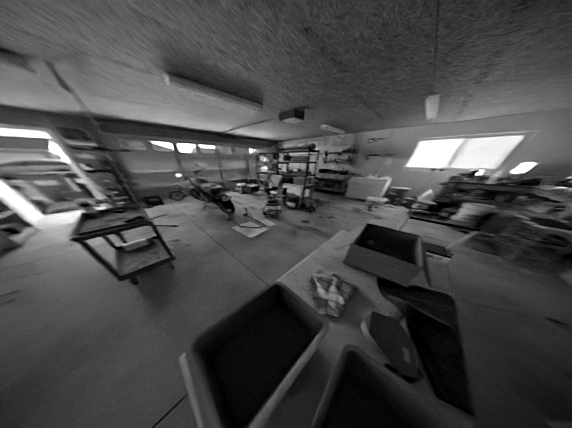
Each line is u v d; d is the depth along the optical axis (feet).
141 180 12.086
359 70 4.252
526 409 2.213
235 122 10.155
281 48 3.430
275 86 5.194
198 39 3.185
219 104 6.893
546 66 4.036
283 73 4.415
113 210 4.803
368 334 1.446
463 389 1.160
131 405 2.234
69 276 4.694
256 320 1.653
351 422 1.011
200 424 1.009
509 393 2.365
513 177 8.542
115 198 9.550
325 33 3.020
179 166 13.534
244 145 17.041
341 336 1.513
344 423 1.007
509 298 4.005
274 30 2.956
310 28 2.905
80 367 2.640
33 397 2.305
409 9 2.535
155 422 2.090
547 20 2.721
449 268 5.116
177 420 2.107
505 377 2.540
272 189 13.711
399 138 11.819
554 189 6.373
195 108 7.438
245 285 4.385
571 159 7.653
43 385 2.428
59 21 2.783
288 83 4.986
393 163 12.728
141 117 9.056
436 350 1.399
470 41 3.205
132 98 6.262
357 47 3.390
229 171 17.241
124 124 10.224
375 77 4.607
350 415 1.039
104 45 3.364
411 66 4.063
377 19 2.717
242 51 3.530
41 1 2.432
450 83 4.940
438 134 10.356
